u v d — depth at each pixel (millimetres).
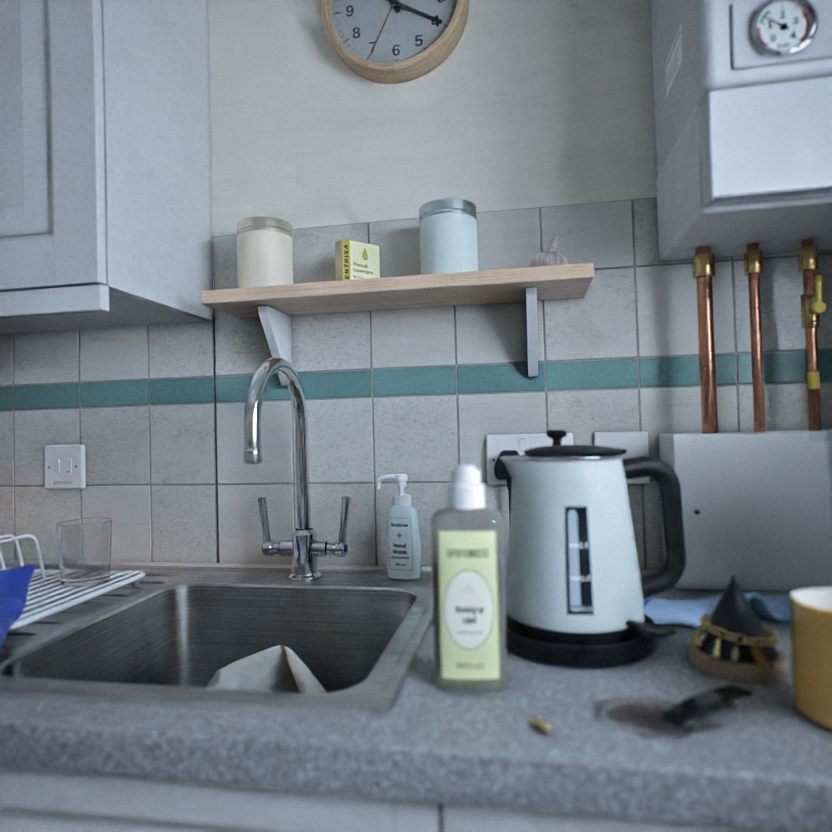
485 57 1073
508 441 1038
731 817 430
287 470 1120
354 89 1116
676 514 707
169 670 965
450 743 480
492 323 1056
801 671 507
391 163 1101
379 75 1080
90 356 1198
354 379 1099
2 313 875
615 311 1019
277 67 1145
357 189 1112
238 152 1156
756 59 717
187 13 1094
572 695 559
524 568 671
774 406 972
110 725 525
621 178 1028
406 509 996
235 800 512
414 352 1080
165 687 595
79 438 1200
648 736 483
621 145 1029
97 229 845
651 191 1019
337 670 950
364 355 1096
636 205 1016
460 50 1082
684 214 837
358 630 950
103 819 542
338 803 496
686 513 898
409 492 1078
